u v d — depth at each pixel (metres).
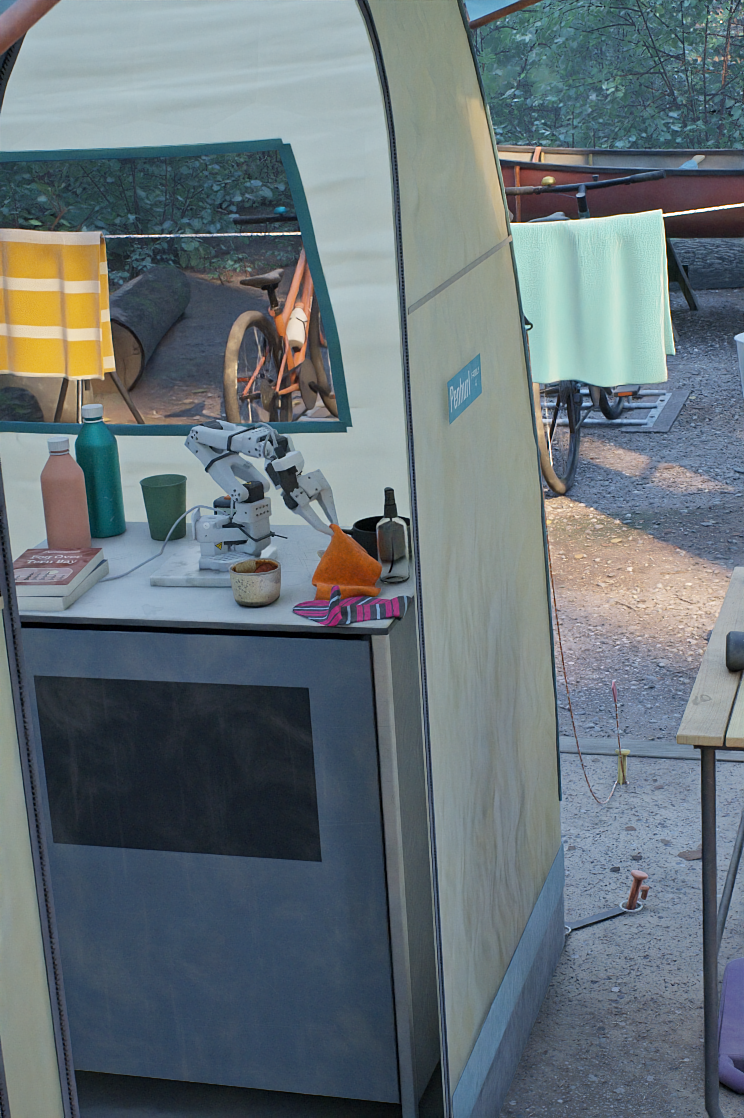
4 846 1.463
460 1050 2.901
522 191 7.322
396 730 2.895
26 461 3.551
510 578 3.140
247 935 3.028
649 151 9.628
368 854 2.926
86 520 3.243
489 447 2.995
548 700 3.487
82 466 3.292
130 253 3.223
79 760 3.014
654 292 4.514
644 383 4.588
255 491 3.033
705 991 2.997
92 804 3.032
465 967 2.911
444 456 2.727
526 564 3.263
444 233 2.674
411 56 2.489
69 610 2.960
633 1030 3.388
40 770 3.040
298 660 2.861
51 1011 1.540
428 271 2.588
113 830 3.036
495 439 3.020
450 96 2.703
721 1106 3.152
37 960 1.519
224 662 2.895
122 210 3.155
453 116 2.700
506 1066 3.206
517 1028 3.297
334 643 2.836
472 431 2.877
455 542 2.784
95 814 3.036
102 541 3.307
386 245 3.115
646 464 7.021
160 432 3.428
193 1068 3.131
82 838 3.056
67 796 3.040
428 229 2.597
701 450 7.165
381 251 3.124
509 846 3.205
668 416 7.660
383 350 3.251
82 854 3.066
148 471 3.487
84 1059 3.185
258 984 3.050
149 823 3.014
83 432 3.286
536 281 4.584
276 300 3.227
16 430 3.513
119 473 3.318
